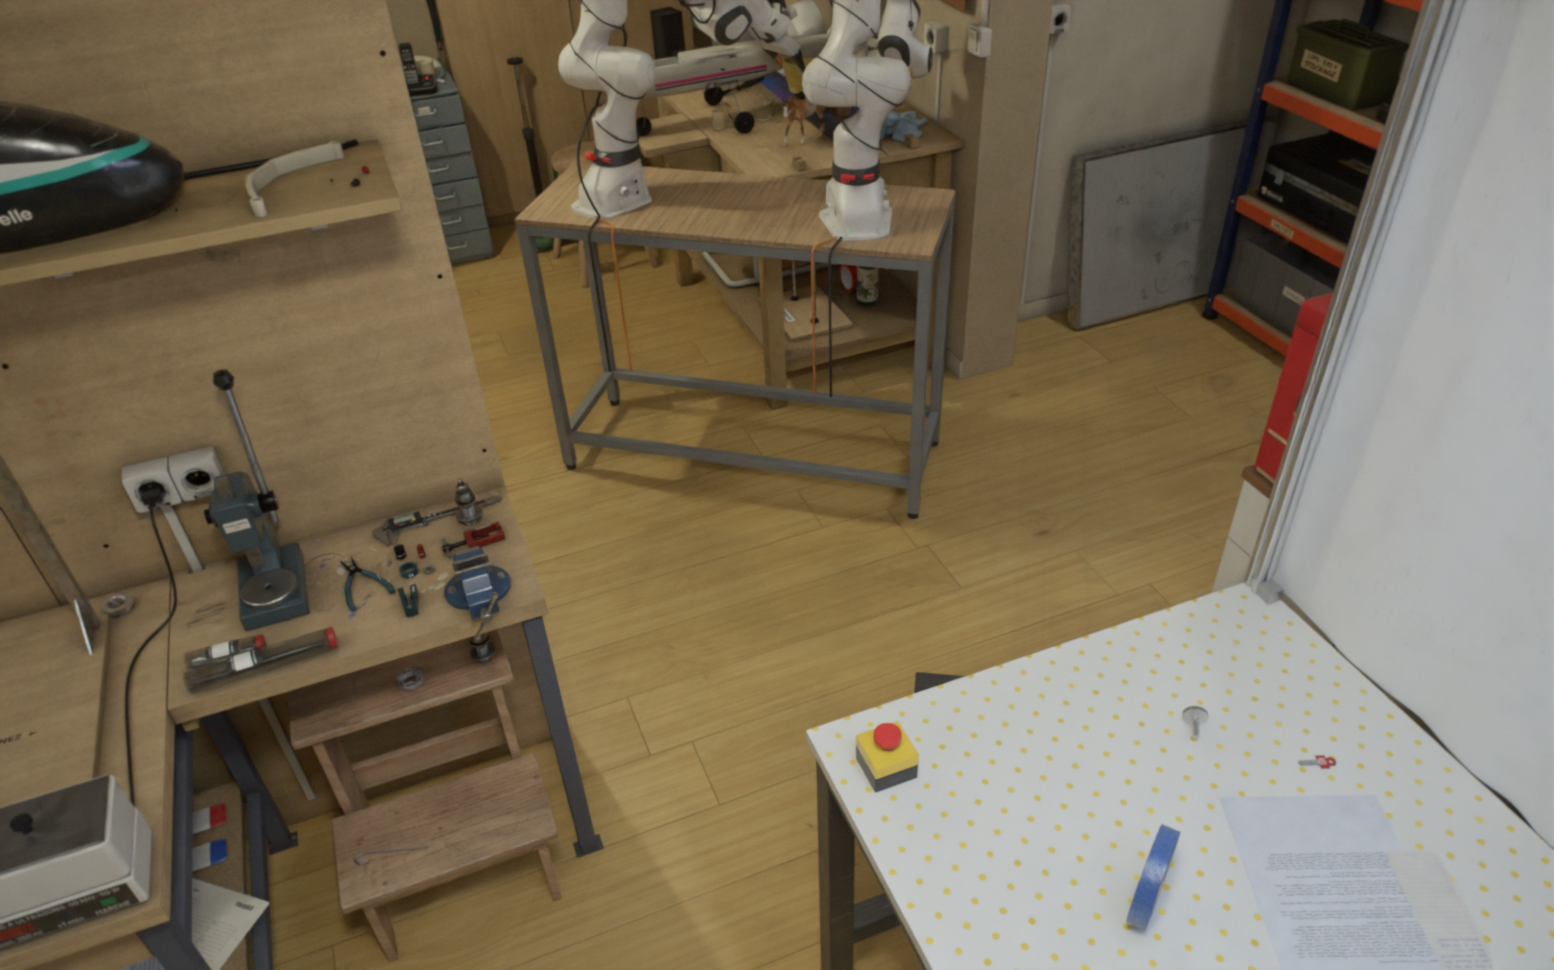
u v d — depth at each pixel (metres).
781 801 2.441
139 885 1.436
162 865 1.509
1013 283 3.579
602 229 2.849
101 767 1.639
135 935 1.514
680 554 3.095
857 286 3.749
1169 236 3.905
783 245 2.738
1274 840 1.483
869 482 3.133
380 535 2.023
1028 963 1.365
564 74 2.783
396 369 1.913
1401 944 1.364
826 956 2.011
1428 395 1.468
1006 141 3.255
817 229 2.784
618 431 3.573
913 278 3.868
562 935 2.213
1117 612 2.853
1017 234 3.470
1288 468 1.706
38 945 1.419
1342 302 1.514
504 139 4.558
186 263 1.684
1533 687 1.426
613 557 3.096
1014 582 2.954
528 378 3.843
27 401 1.712
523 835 2.105
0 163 1.350
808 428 3.545
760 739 2.577
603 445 3.317
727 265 4.040
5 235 1.395
